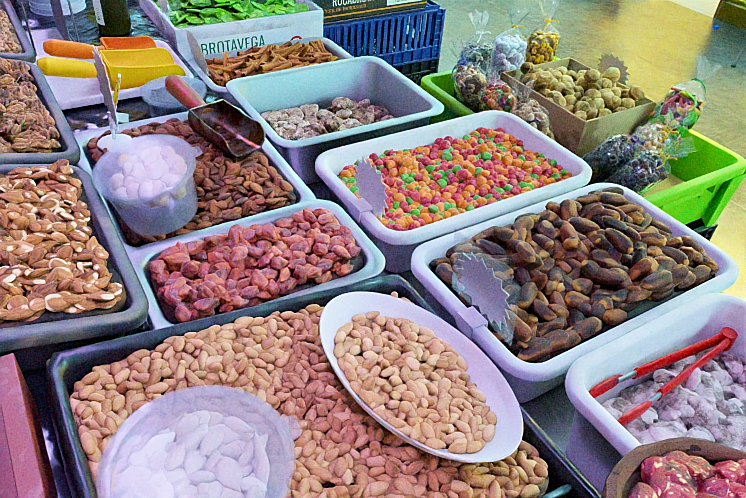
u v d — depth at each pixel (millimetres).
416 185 995
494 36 3893
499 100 1271
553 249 843
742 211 2577
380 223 882
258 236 733
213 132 899
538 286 788
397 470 504
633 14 4372
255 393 548
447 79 1504
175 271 697
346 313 615
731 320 758
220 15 1376
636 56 3787
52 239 651
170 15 1394
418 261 824
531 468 531
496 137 1141
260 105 1216
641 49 3879
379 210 894
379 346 579
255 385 556
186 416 434
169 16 1394
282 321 617
